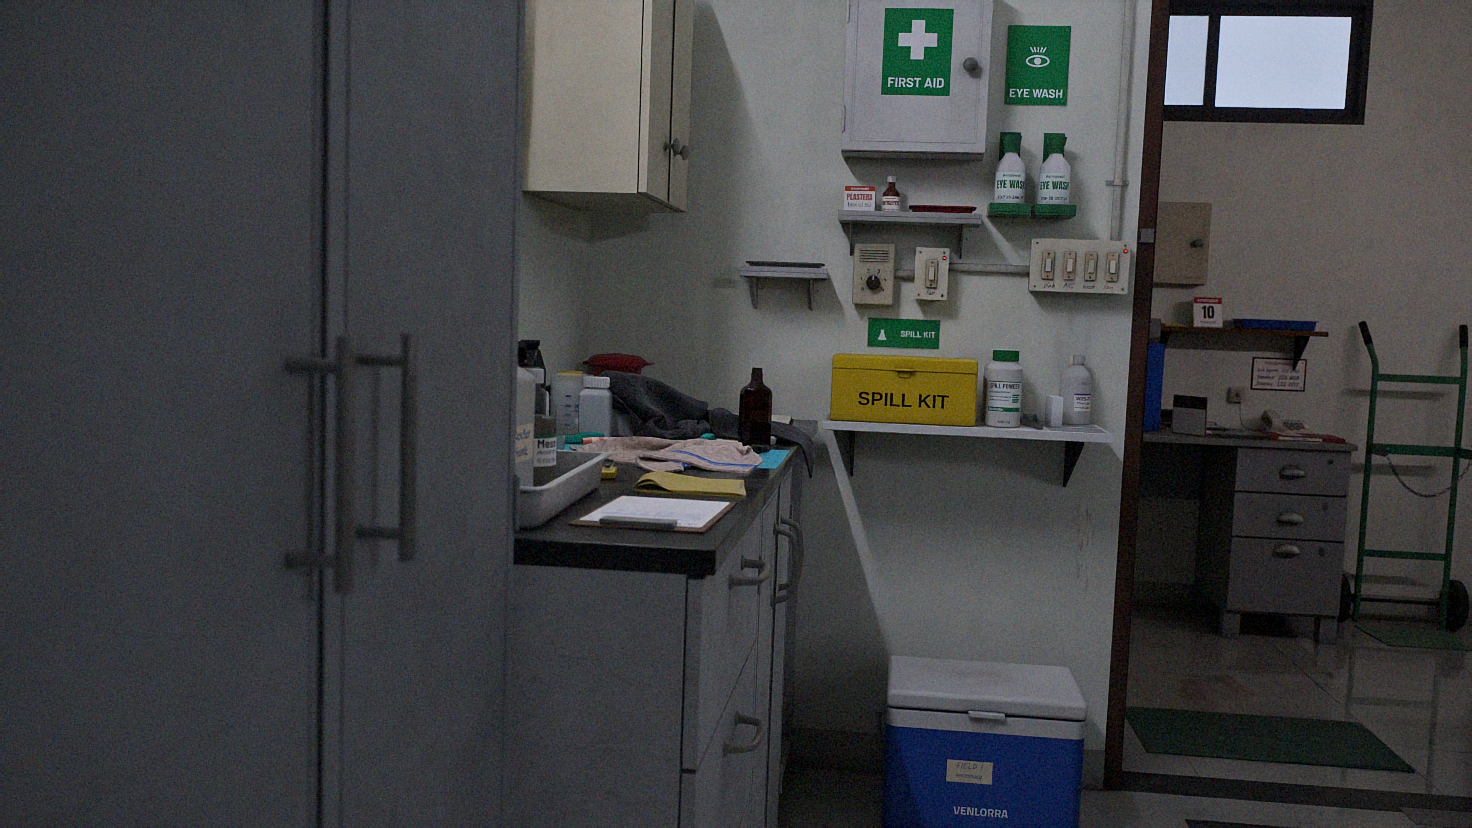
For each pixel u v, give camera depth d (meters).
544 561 1.427
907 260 3.176
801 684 3.296
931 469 3.212
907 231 3.171
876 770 3.280
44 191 0.588
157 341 0.684
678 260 3.243
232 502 0.770
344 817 0.954
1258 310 5.244
